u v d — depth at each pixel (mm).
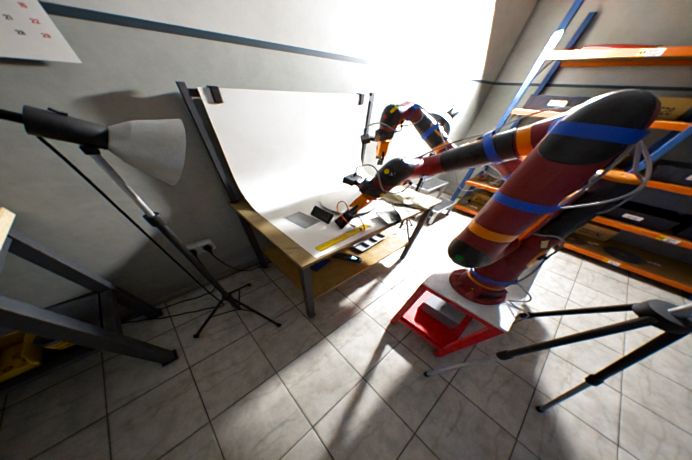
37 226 725
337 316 1277
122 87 639
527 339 1220
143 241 977
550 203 378
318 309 1310
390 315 1302
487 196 2403
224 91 754
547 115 1550
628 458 829
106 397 898
